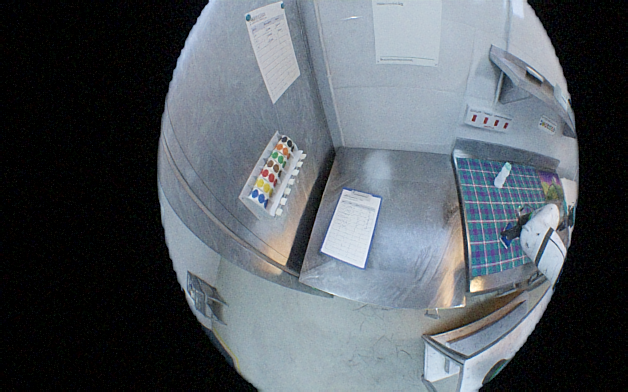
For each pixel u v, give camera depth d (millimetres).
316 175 823
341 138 983
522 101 534
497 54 448
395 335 976
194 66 132
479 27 416
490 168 788
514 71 338
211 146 240
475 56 512
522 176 709
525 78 318
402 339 946
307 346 924
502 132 711
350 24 549
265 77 398
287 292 1232
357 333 1015
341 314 1122
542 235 197
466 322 901
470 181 759
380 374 763
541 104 466
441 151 928
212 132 239
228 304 1016
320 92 807
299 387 605
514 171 743
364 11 503
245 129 353
